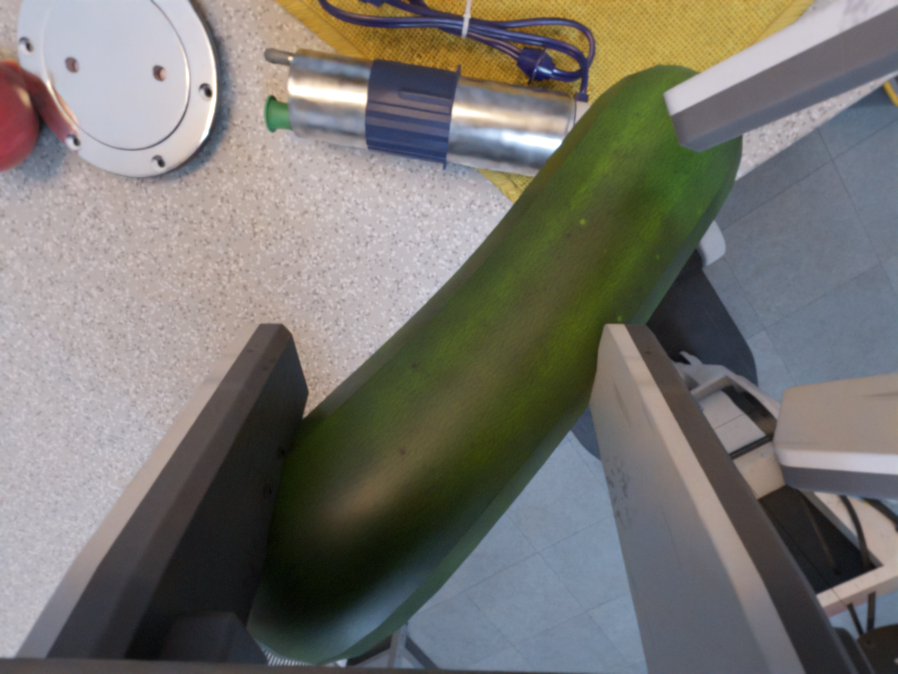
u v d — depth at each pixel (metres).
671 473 0.062
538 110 0.273
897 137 1.098
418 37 0.310
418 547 0.083
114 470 0.442
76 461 0.441
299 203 0.351
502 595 1.621
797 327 1.257
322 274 0.368
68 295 0.387
